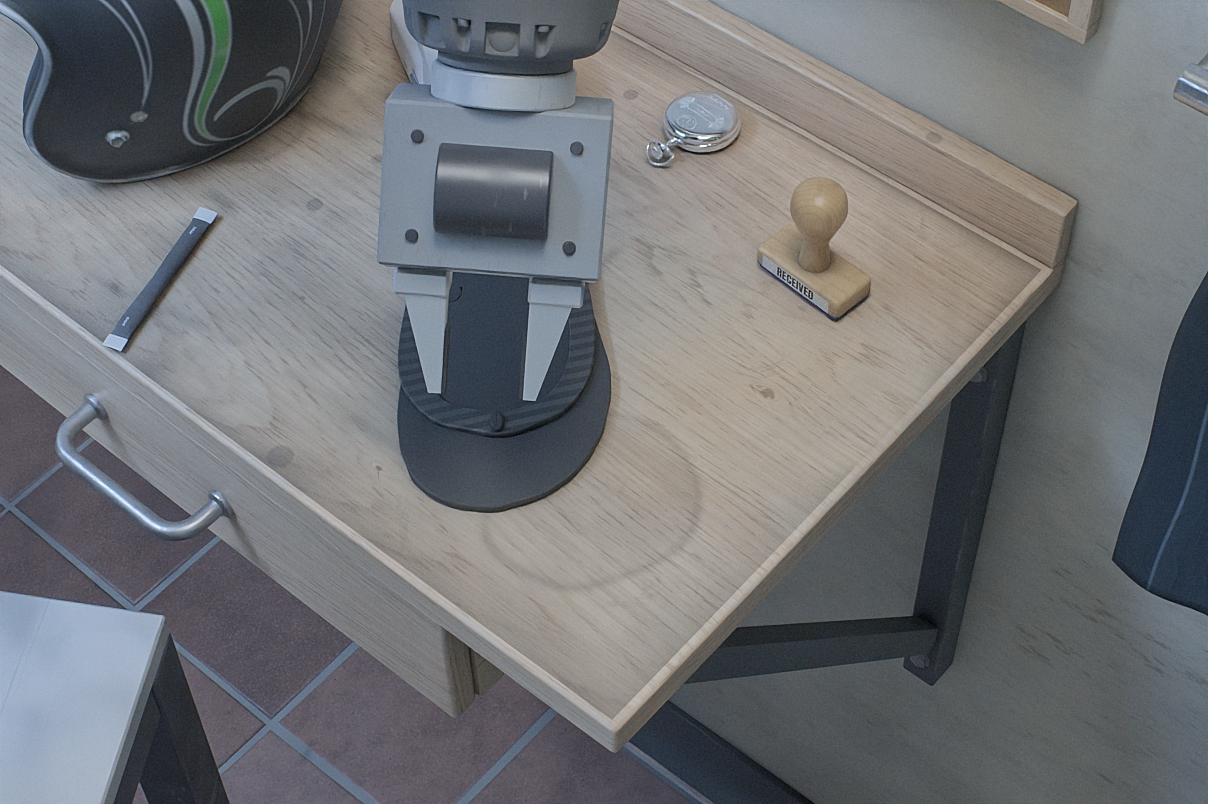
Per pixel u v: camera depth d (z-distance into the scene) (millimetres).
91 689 1073
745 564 1053
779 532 1065
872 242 1190
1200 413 1049
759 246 1167
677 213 1207
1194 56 1026
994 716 1558
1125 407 1233
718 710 1877
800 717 1776
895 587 1539
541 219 945
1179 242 1116
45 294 1178
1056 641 1438
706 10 1250
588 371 1122
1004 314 1154
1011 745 1567
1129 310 1177
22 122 1165
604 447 1102
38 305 1178
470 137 951
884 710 1668
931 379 1126
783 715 1795
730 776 1930
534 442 1098
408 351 1134
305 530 1117
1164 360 1183
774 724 1818
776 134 1246
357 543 1069
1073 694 1465
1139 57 1052
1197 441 1064
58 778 1041
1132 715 1431
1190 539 1120
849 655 1328
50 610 1105
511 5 910
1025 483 1349
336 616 1170
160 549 2197
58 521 2222
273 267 1187
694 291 1169
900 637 1405
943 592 1440
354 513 1078
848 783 1793
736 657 1150
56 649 1089
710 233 1196
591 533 1067
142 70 1135
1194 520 1107
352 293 1173
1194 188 1083
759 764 1890
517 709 2069
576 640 1027
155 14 1108
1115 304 1183
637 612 1037
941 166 1183
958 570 1415
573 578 1050
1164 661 1365
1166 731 1414
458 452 1095
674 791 2004
